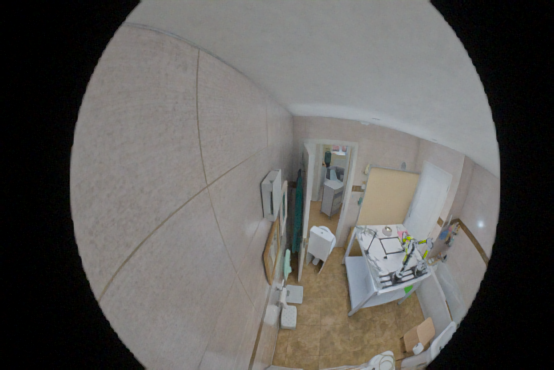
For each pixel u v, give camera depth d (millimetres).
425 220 1261
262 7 68
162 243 100
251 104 351
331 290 1691
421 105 229
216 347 132
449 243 791
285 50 173
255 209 449
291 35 127
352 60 173
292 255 2426
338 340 928
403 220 1612
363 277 1587
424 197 1354
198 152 170
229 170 272
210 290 179
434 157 1096
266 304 610
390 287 825
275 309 943
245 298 335
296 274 2037
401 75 146
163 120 97
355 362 536
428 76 86
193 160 161
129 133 54
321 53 173
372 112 690
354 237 1841
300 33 121
